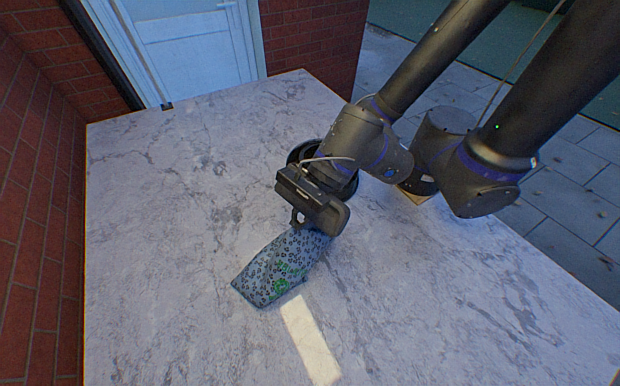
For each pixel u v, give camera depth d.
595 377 0.539
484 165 0.517
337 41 1.885
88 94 1.296
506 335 0.590
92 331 0.587
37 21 1.027
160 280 0.669
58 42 1.103
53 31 1.071
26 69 1.021
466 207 0.593
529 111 0.422
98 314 0.612
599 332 0.596
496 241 0.756
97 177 0.917
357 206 0.840
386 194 0.876
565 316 0.619
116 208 0.825
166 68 1.605
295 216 0.549
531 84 0.406
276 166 0.965
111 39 1.340
